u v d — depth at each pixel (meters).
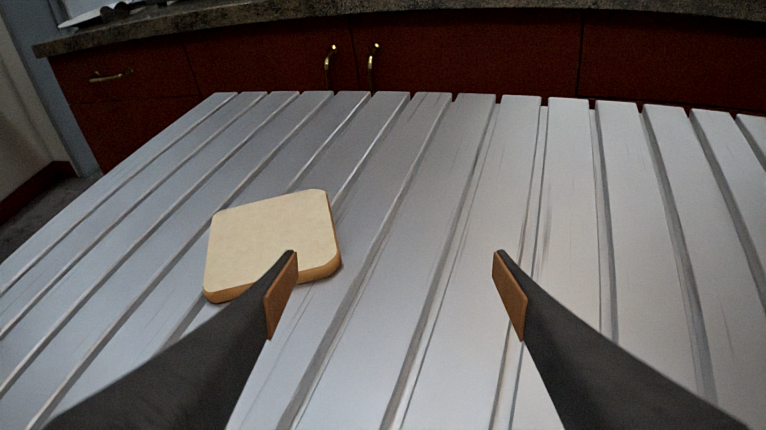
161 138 0.540
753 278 0.252
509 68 0.711
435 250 0.314
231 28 0.816
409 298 0.282
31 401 0.246
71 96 1.077
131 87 0.991
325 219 0.337
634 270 0.273
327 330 0.270
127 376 0.087
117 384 0.083
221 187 0.421
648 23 0.593
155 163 0.485
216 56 0.867
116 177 0.474
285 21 0.776
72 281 0.338
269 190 0.404
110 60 0.956
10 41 1.830
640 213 0.315
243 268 0.306
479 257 0.302
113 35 0.869
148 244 0.364
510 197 0.350
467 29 0.691
